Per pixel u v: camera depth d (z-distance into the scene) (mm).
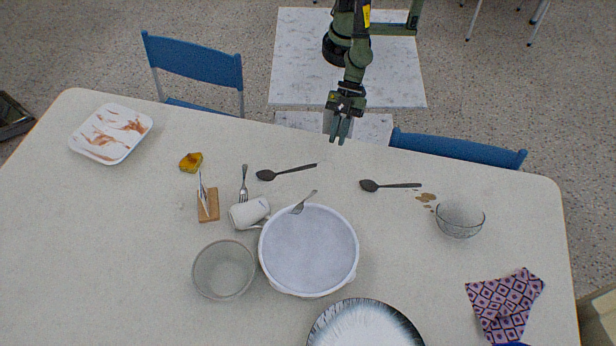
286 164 1204
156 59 1549
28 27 2549
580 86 2303
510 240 1074
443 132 2105
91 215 1103
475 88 2286
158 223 1092
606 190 1916
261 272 1018
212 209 1096
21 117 2054
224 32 2540
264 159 1213
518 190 1161
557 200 1144
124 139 1241
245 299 980
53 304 969
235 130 1275
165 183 1163
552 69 2380
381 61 1412
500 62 2410
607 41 2528
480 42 2510
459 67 2382
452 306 976
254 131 1273
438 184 1170
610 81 2328
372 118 2136
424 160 1217
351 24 1297
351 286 1001
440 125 2131
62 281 1001
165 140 1250
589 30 2587
